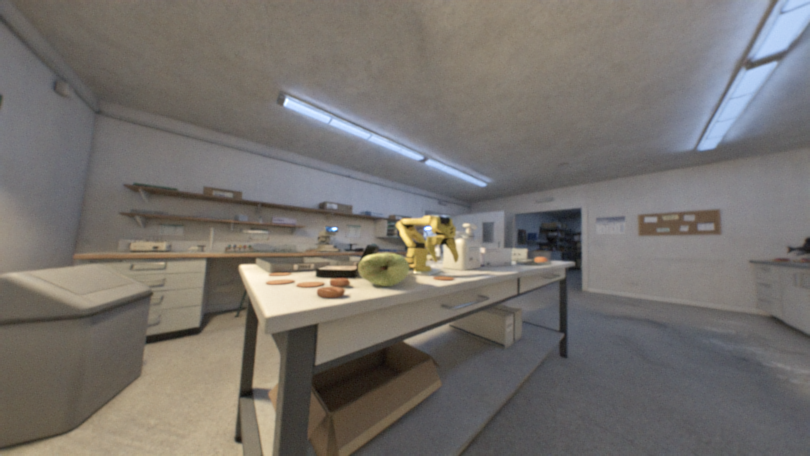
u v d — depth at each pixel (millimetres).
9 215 983
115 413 759
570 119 1653
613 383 984
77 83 1303
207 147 1882
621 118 1628
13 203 995
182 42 1076
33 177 1081
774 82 1256
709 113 1549
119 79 1332
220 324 1600
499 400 672
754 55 1072
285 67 1217
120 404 801
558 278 1126
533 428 730
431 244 485
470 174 2945
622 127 1747
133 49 1121
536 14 916
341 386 719
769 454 652
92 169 1484
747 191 2229
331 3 889
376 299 309
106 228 1519
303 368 269
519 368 852
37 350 653
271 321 221
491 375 802
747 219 2216
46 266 1215
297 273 544
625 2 865
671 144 2009
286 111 1622
